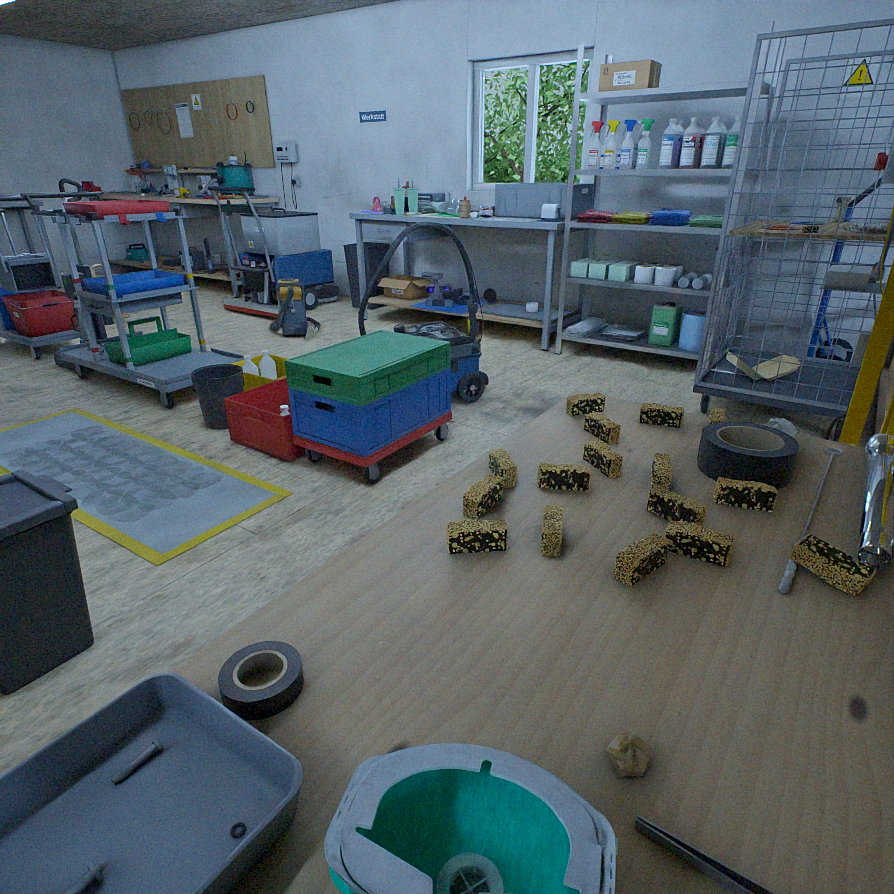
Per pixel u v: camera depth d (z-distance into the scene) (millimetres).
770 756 421
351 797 332
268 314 5107
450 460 2653
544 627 537
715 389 3013
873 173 3442
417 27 4647
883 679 484
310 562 1968
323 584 593
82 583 1552
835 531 679
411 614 553
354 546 653
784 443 780
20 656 1472
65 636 1553
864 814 385
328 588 588
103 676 1533
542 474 761
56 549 1465
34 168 6382
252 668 485
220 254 6911
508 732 438
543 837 348
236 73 5828
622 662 500
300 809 386
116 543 2072
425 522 697
